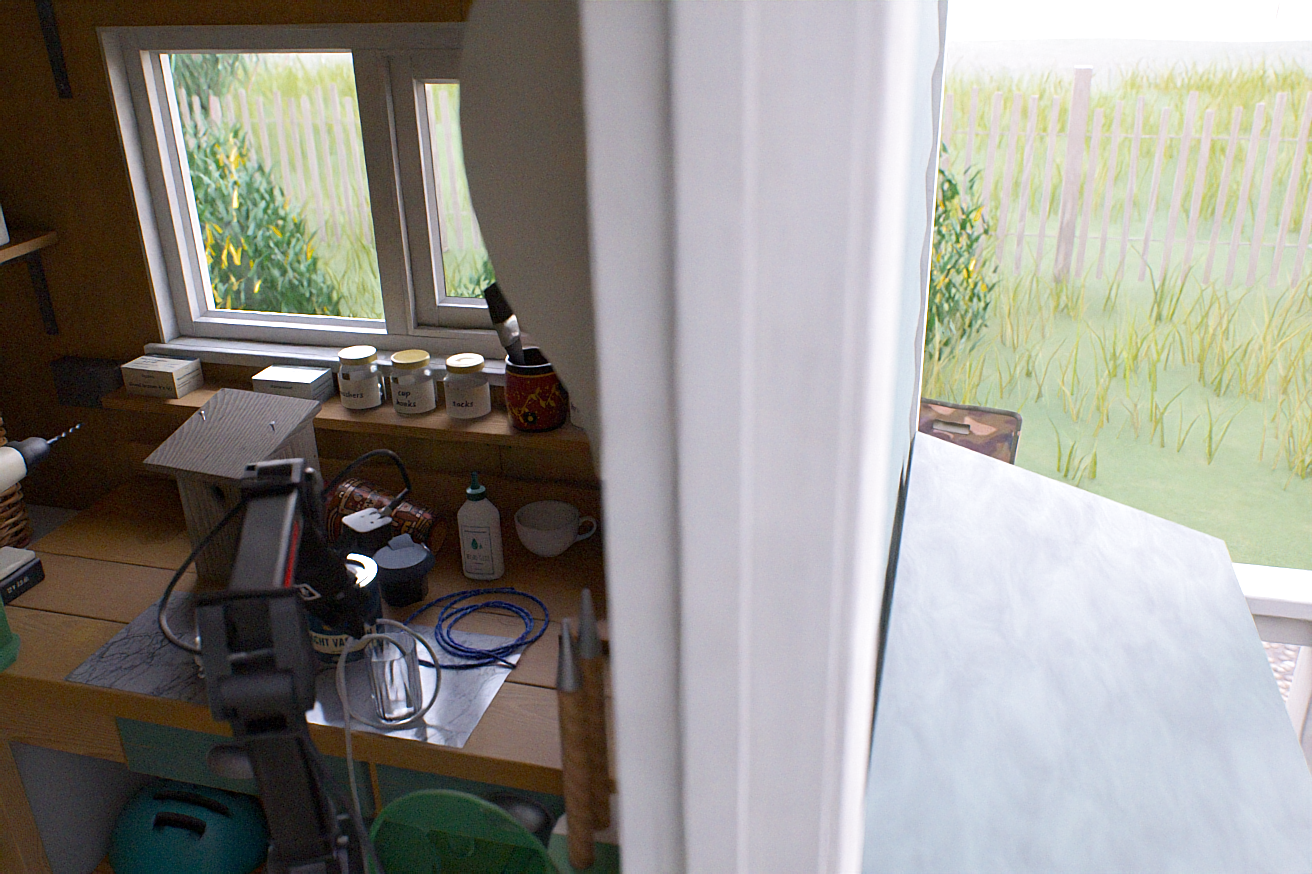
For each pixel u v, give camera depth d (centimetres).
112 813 219.4
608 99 48.9
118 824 186.8
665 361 53.2
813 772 60.7
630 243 51.3
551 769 136.1
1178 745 113.7
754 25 46.0
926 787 99.0
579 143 83.8
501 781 139.1
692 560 55.8
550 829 144.3
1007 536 143.0
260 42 178.6
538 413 174.9
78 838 210.8
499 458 193.2
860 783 64.5
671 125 48.6
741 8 44.8
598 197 50.8
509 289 91.7
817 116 46.8
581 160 84.4
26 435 220.5
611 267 52.0
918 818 95.4
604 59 48.2
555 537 177.4
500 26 81.2
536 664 155.2
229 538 172.4
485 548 172.9
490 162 86.6
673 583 58.1
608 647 156.4
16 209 199.1
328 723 144.6
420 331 192.2
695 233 49.0
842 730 59.8
